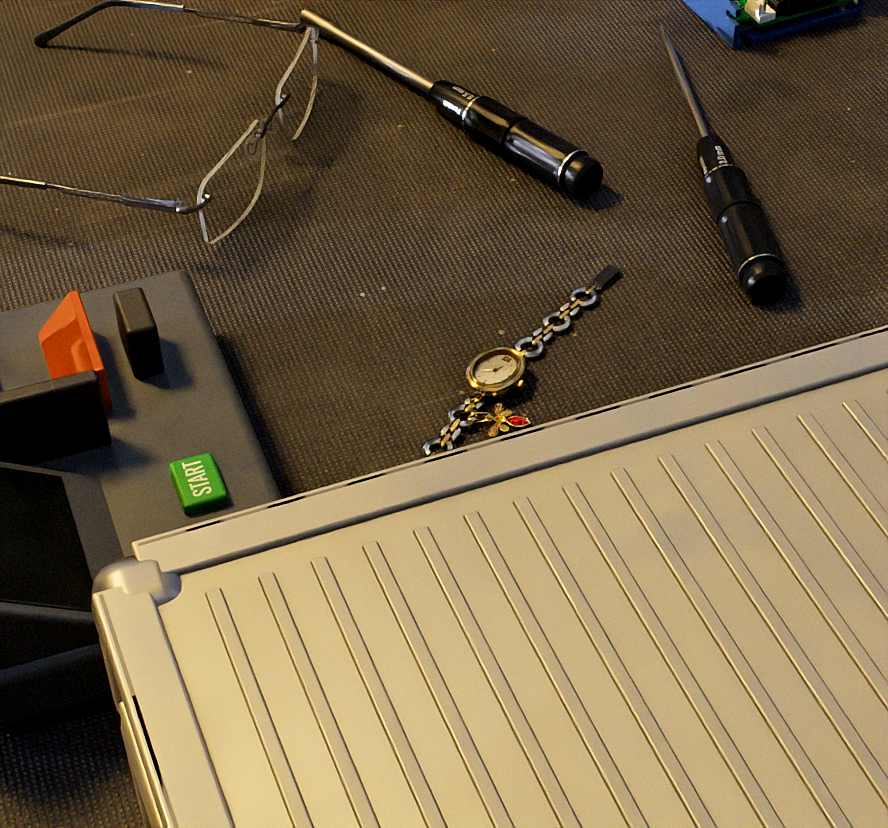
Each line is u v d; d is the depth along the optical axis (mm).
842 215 752
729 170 750
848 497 438
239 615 417
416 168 783
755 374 467
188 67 843
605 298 719
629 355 695
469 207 763
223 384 646
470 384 676
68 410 610
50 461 622
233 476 614
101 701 586
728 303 715
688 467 447
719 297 718
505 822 375
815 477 443
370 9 874
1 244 754
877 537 429
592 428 455
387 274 734
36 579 560
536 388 684
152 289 684
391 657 407
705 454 450
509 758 387
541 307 717
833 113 803
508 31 857
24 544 570
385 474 446
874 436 451
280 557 429
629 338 702
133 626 414
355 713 397
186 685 404
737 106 809
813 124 798
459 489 442
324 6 877
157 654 408
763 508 435
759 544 428
